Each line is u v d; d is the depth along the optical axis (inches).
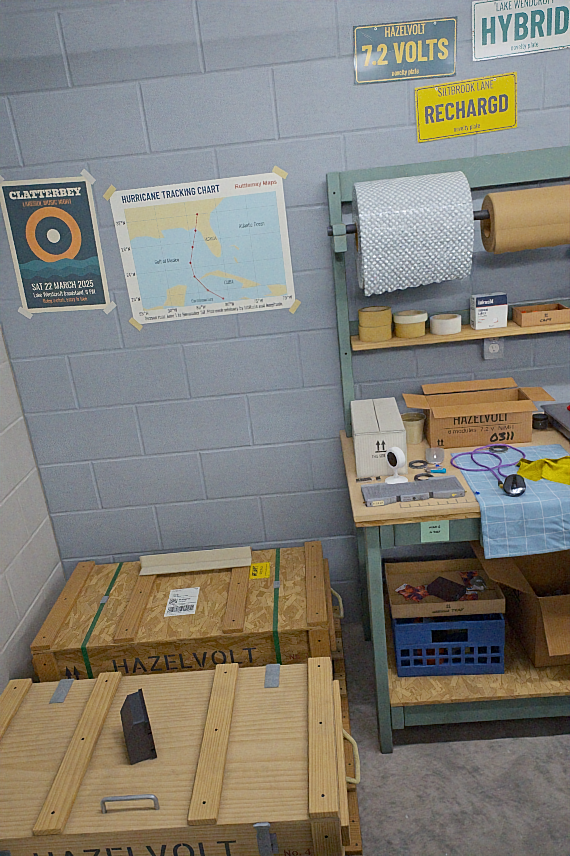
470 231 69.83
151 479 96.97
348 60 77.68
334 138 80.60
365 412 81.41
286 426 93.84
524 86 78.48
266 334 89.25
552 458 76.49
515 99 78.83
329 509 98.41
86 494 97.95
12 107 79.84
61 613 86.15
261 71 78.16
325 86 78.65
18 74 78.58
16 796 60.79
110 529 99.98
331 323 88.57
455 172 72.37
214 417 93.46
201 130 80.44
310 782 57.97
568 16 75.86
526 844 68.81
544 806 72.59
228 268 86.09
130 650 81.45
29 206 83.67
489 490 70.53
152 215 83.88
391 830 71.65
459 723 84.38
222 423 93.76
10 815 58.96
